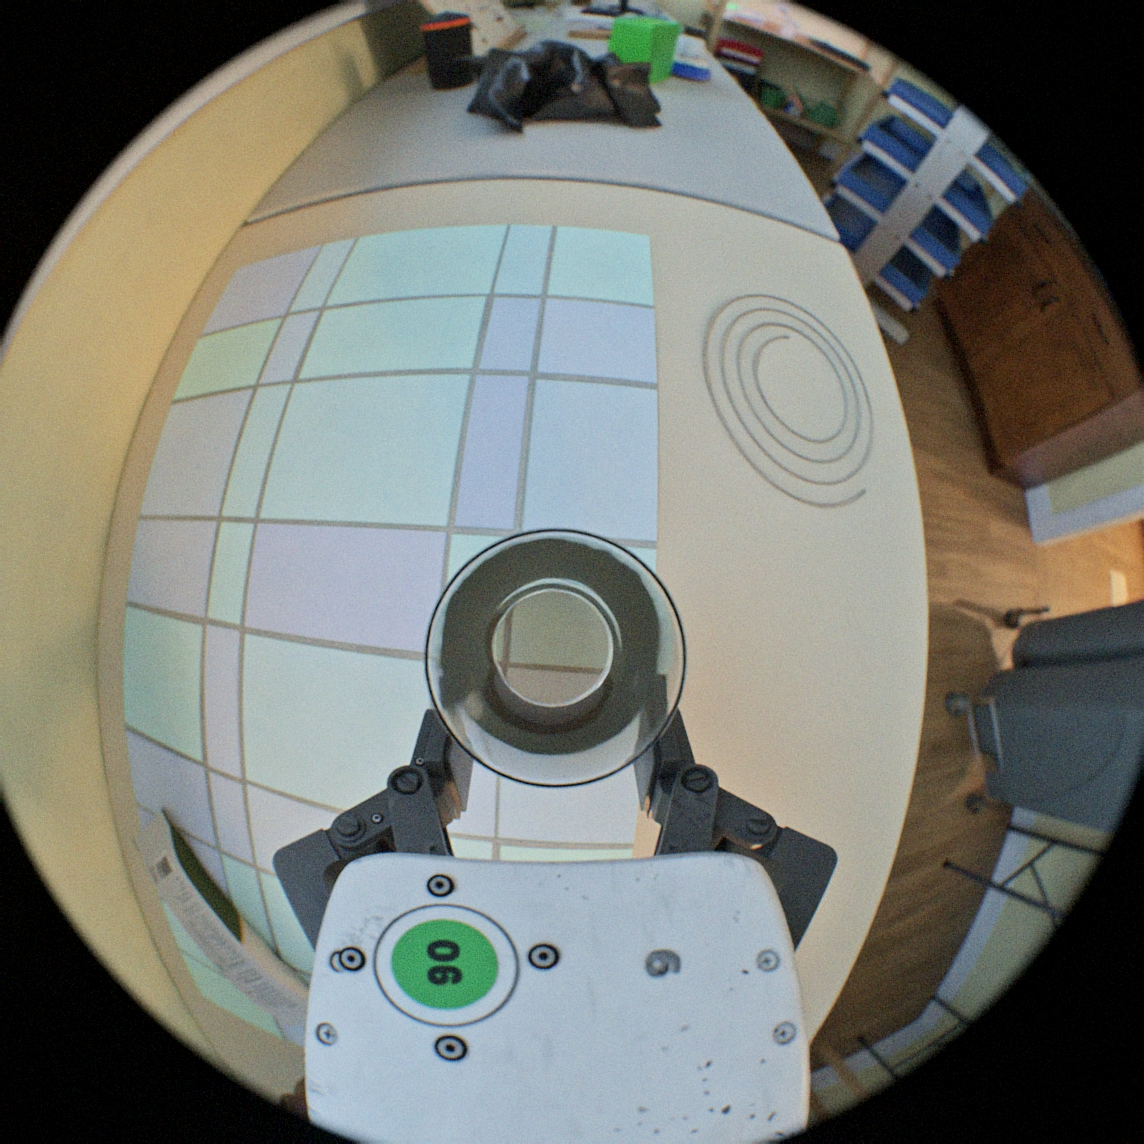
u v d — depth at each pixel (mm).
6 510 95
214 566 204
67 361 124
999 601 1013
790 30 528
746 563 219
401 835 89
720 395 234
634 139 284
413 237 246
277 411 220
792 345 244
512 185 261
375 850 95
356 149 275
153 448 215
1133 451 451
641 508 219
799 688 210
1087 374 468
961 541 1034
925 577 225
